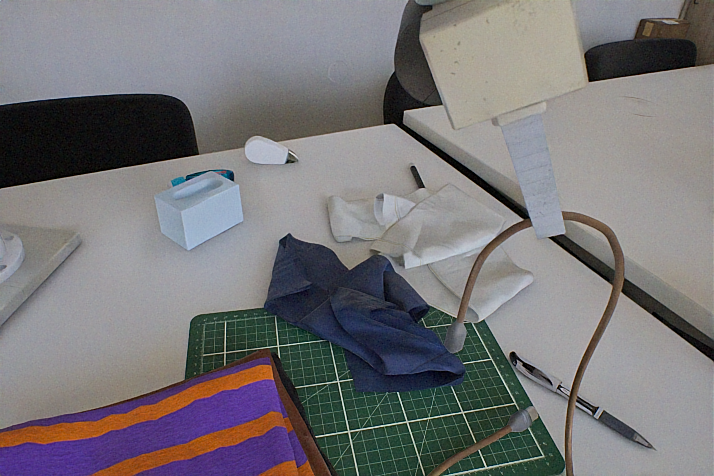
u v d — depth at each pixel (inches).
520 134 9.02
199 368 16.89
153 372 16.77
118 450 13.37
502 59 6.97
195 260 21.91
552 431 15.62
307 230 24.27
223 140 78.45
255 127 79.72
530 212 10.66
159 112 29.60
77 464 13.02
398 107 36.80
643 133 34.51
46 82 62.65
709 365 18.20
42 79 62.25
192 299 19.84
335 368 17.20
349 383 16.70
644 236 23.48
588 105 38.80
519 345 18.63
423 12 7.81
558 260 23.23
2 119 26.99
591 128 34.74
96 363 16.95
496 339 18.84
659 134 34.52
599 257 23.29
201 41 68.57
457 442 15.05
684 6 109.36
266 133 81.22
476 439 15.16
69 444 13.28
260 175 28.67
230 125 77.57
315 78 79.68
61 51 61.50
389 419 15.61
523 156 9.42
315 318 18.36
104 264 21.36
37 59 60.78
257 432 13.85
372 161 30.87
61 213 24.45
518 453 14.83
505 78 7.15
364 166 30.25
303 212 25.60
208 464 13.13
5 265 19.46
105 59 64.32
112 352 17.39
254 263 21.94
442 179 29.35
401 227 24.31
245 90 75.48
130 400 15.03
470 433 15.33
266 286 20.71
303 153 31.33
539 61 6.92
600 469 14.60
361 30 78.60
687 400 16.83
